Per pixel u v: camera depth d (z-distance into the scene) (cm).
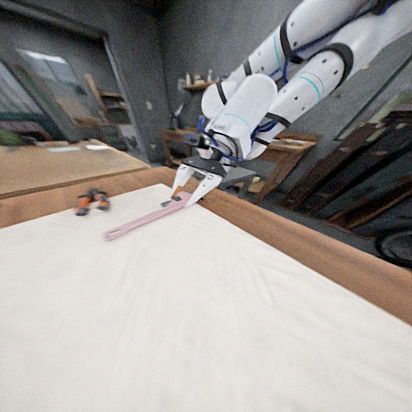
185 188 41.5
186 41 152.9
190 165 31.0
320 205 126.0
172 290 16.7
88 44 249.3
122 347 12.4
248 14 108.4
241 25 114.9
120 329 13.5
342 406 10.2
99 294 16.0
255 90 23.5
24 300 15.3
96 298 15.7
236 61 132.1
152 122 235.6
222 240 23.9
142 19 153.2
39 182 41.9
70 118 194.2
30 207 30.6
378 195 119.1
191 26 140.8
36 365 11.4
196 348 12.5
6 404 9.8
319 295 16.7
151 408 9.9
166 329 13.6
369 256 22.1
